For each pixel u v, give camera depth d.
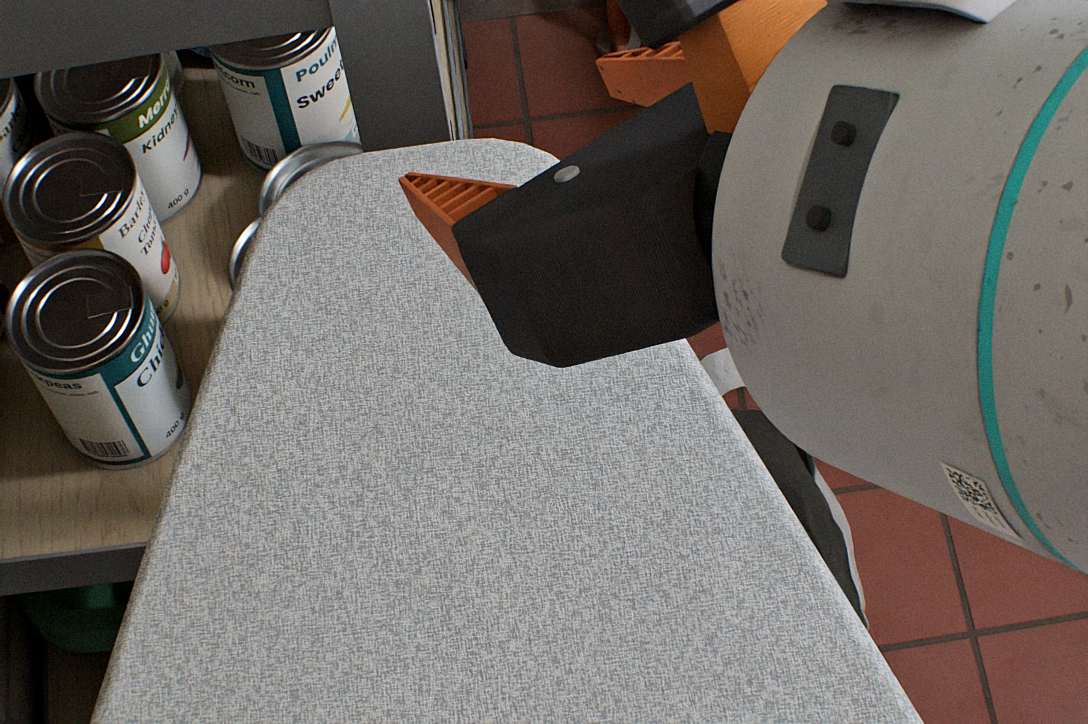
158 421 0.930
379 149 0.659
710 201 0.343
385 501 0.534
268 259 0.584
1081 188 0.226
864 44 0.280
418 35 0.607
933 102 0.257
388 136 0.653
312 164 1.015
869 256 0.261
